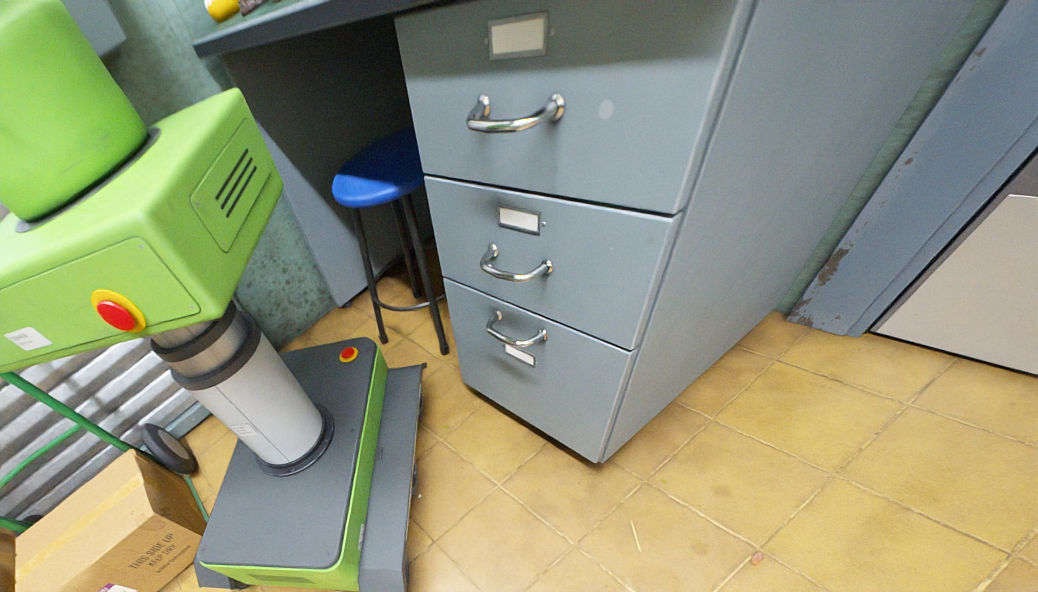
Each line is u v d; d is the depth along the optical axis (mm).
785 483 673
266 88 924
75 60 340
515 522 802
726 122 314
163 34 822
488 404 978
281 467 764
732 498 689
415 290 1275
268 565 675
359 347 892
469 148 487
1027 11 440
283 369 652
